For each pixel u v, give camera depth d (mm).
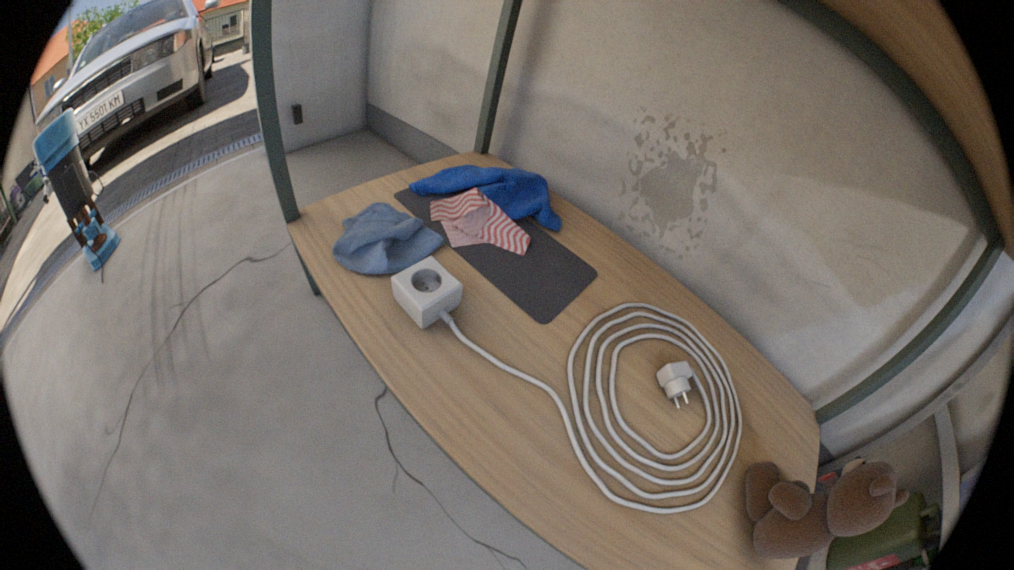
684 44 349
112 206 509
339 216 472
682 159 469
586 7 417
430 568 302
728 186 429
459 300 392
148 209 585
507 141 737
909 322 182
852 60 138
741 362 437
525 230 545
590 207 670
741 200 422
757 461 300
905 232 168
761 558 180
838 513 97
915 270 160
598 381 359
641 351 413
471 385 331
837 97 199
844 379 334
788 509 163
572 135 607
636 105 477
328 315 569
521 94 634
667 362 408
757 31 245
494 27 569
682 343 440
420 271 373
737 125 364
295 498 316
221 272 549
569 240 557
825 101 221
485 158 720
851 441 315
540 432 307
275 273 599
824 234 317
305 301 575
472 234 498
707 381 394
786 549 133
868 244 246
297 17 612
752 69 292
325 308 578
